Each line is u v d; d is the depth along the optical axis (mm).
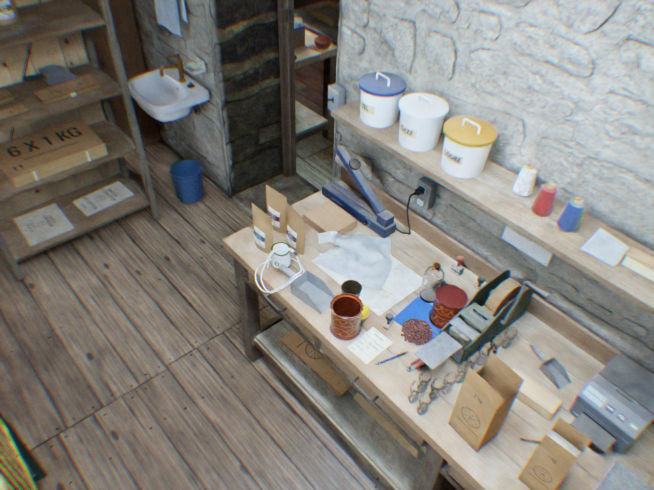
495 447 1830
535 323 2218
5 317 3270
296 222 2368
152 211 3894
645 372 1874
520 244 2151
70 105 3090
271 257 2441
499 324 2088
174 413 2854
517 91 1871
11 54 3210
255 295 2750
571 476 1767
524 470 1708
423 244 2534
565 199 1925
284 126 4029
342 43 2441
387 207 2664
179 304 3382
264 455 2708
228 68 3498
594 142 1749
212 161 4092
